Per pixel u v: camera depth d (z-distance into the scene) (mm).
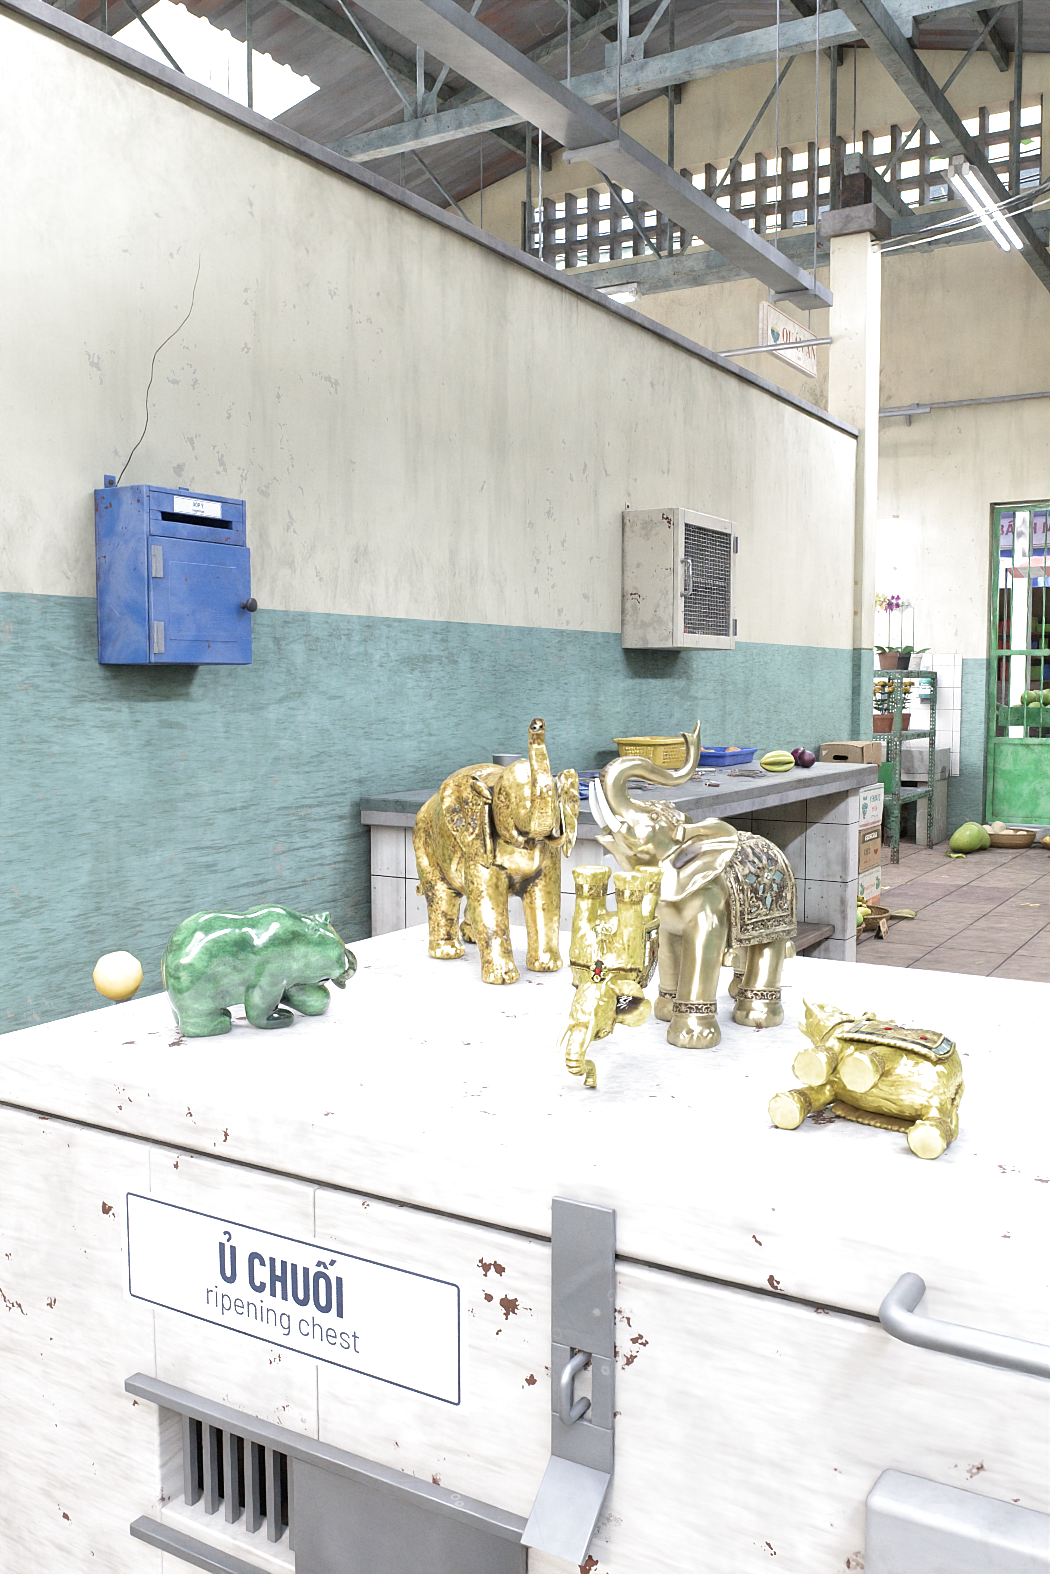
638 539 4497
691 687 5070
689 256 7611
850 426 6526
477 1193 693
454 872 1131
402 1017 963
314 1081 808
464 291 3669
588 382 4287
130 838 2730
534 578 4052
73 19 2498
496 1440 698
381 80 9121
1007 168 8911
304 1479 760
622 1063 847
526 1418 687
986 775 9299
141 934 2766
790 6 8513
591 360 4298
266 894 3089
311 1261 755
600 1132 716
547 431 4081
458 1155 697
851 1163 669
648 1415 649
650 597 4490
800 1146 694
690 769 904
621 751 4375
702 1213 627
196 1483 843
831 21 5173
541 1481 685
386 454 3403
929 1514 552
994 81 8829
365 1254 734
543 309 4030
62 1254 868
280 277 3037
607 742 4504
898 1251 579
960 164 5897
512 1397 691
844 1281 593
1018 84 7402
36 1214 879
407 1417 728
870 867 6368
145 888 2770
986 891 6977
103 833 2669
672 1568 648
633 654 4642
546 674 4138
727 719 5383
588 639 4359
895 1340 583
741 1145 696
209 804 2919
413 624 3534
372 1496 734
